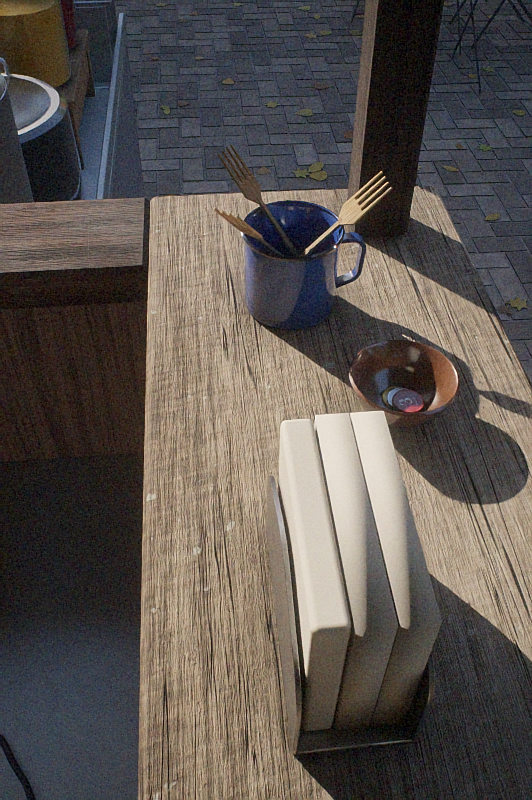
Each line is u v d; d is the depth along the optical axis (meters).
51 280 0.722
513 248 2.959
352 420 0.419
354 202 0.625
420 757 0.412
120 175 1.839
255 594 0.481
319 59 4.240
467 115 3.773
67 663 0.820
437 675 0.445
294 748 0.404
